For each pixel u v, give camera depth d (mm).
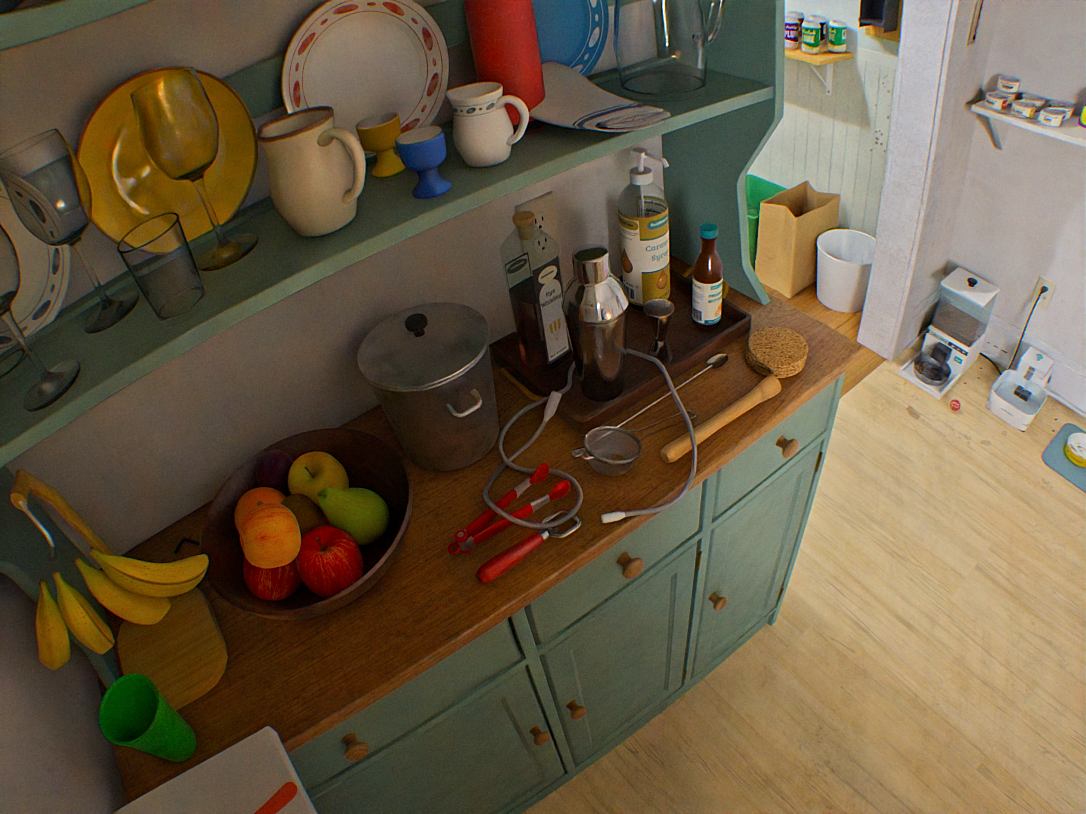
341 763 749
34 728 522
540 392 925
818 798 1231
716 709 1438
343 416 972
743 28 769
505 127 646
